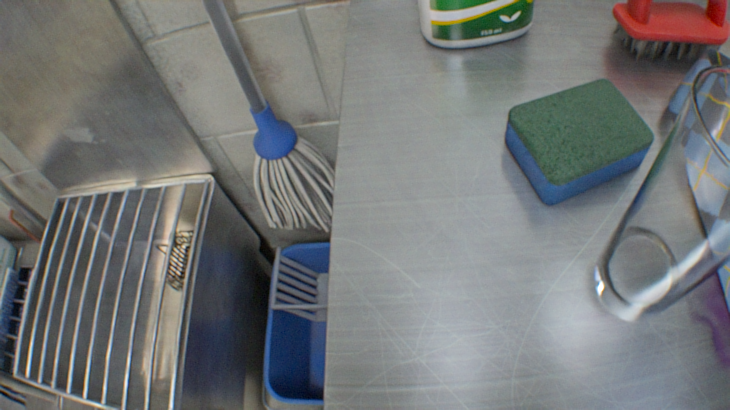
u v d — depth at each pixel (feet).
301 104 2.256
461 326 0.793
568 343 0.742
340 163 1.023
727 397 0.598
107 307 3.205
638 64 1.086
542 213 0.889
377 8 1.335
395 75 1.153
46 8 1.446
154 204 2.972
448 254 0.872
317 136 2.487
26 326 2.279
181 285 3.075
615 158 0.816
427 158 0.998
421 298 0.833
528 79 1.091
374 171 0.999
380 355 0.785
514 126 0.897
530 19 1.141
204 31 1.796
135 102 2.103
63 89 1.938
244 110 2.281
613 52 1.120
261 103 1.931
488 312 0.799
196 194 2.853
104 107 2.110
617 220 0.853
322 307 2.928
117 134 2.326
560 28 1.193
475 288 0.828
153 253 3.427
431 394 0.735
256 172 2.306
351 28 1.292
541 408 0.688
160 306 2.223
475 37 1.133
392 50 1.210
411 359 0.774
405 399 0.736
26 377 2.019
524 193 0.919
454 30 1.110
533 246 0.854
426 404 0.726
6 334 3.137
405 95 1.109
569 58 1.120
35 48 1.639
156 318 2.177
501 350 0.758
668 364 0.674
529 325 0.773
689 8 1.051
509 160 0.968
